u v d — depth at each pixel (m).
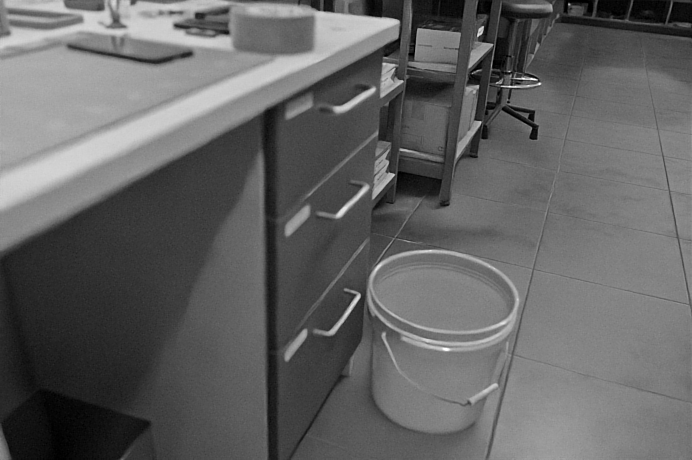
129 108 0.556
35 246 1.030
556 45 5.229
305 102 0.823
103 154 0.464
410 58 2.186
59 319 1.091
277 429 0.998
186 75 0.667
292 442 1.081
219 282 0.903
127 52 0.716
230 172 0.811
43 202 0.412
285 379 0.980
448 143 2.174
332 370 1.219
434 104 2.192
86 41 0.760
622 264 1.960
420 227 2.122
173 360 1.018
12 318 1.140
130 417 0.939
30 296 1.095
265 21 0.763
